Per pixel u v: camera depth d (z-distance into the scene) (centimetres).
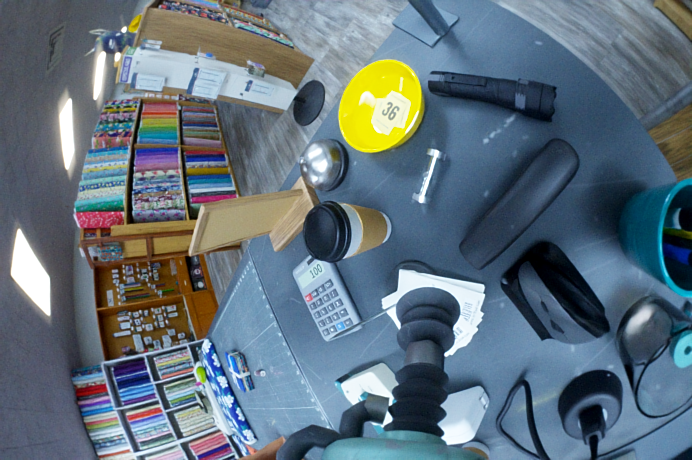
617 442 9.7
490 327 23.5
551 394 17.8
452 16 20.9
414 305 8.1
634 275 12.3
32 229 120.4
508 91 17.2
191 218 242.5
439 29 21.4
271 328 57.5
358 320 35.8
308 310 45.7
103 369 191.2
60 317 172.4
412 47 26.0
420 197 26.2
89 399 152.5
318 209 25.0
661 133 31.7
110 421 157.4
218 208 28.8
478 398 21.5
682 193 5.8
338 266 39.0
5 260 63.6
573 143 15.9
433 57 24.4
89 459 90.7
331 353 42.4
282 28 202.7
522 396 20.3
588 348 15.5
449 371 27.0
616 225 13.7
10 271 70.2
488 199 23.0
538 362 19.4
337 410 43.3
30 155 100.5
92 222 148.1
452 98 24.0
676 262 7.3
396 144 26.3
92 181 153.6
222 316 86.9
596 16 40.0
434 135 26.3
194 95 119.9
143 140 222.4
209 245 37.0
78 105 224.1
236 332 77.4
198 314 354.7
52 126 142.5
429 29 23.4
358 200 35.1
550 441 16.6
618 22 32.2
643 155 10.5
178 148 245.6
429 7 18.1
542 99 14.9
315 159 33.7
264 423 76.2
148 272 357.5
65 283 215.5
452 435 18.6
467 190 24.5
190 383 268.5
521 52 17.2
